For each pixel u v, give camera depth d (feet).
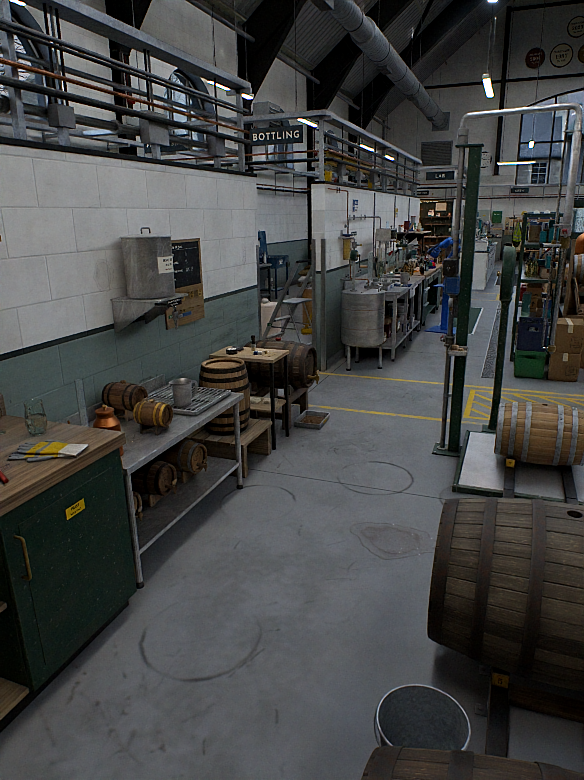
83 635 7.389
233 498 11.881
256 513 11.263
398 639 7.835
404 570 9.368
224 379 12.549
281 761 6.082
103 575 7.654
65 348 9.636
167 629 8.098
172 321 12.518
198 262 13.303
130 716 6.667
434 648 7.656
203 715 6.671
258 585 9.049
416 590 8.860
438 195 73.068
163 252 10.336
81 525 7.147
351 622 8.184
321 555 9.827
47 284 9.121
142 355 11.710
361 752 6.170
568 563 5.947
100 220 10.138
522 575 6.035
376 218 26.959
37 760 6.116
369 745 6.252
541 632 5.898
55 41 8.863
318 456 13.896
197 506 11.573
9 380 8.595
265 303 25.236
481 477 12.309
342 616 8.311
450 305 12.771
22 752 6.211
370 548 10.010
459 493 11.928
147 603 8.657
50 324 9.265
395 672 7.263
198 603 8.643
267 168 39.073
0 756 6.163
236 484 12.504
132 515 8.638
